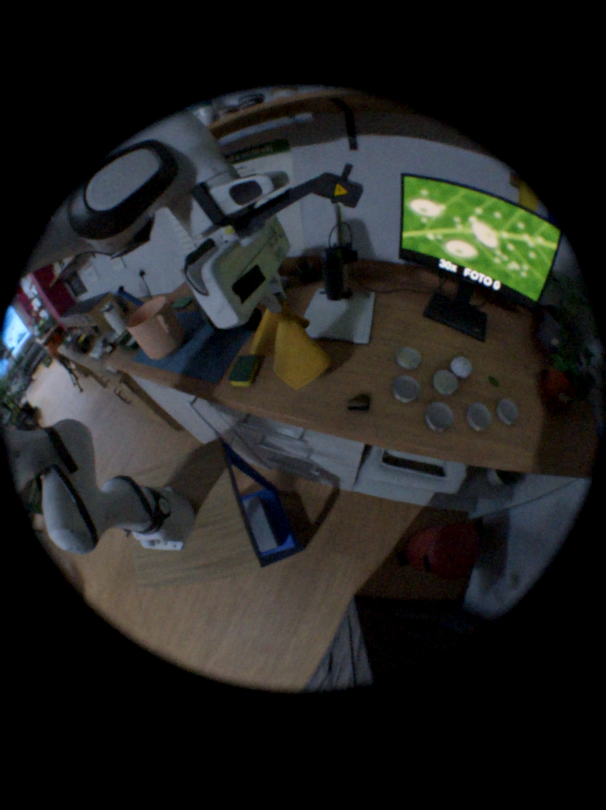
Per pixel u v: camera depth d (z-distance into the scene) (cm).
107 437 161.3
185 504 49.0
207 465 57.4
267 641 66.0
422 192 36.1
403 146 32.5
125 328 118.3
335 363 50.9
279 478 126.0
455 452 34.3
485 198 26.5
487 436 34.3
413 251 51.2
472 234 36.0
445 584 71.8
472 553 54.7
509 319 52.9
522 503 52.2
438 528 71.3
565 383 26.8
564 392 27.9
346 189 14.6
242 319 21.5
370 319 56.9
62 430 23.1
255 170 51.0
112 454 149.2
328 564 92.9
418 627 42.8
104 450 152.7
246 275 21.8
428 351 49.2
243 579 91.0
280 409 45.7
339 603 78.3
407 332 53.9
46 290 127.6
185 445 147.1
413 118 23.0
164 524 39.0
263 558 44.6
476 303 59.1
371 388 45.5
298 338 34.2
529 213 20.5
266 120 30.8
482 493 65.2
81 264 113.7
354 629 46.4
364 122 29.5
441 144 26.8
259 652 60.8
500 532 63.2
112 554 95.4
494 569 52.8
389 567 86.2
